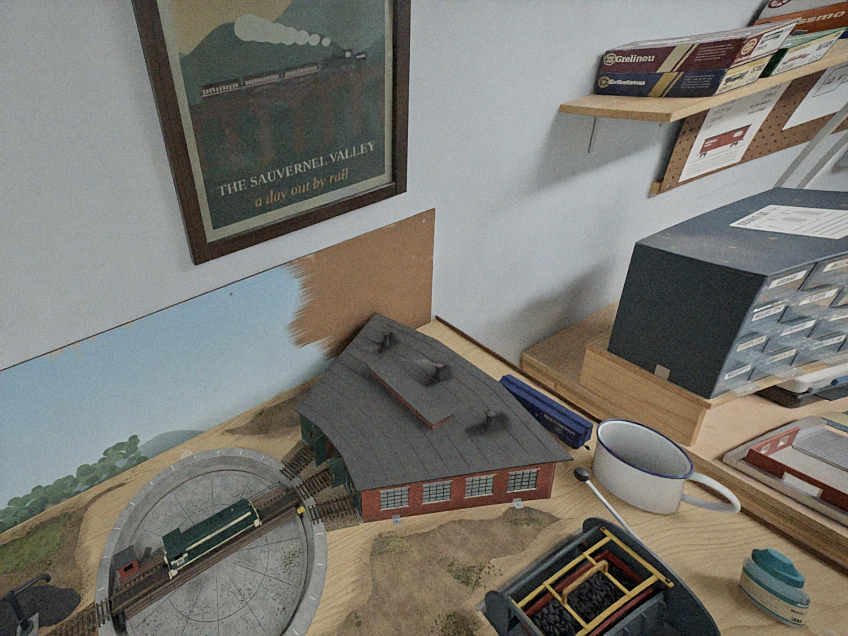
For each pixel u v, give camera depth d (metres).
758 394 1.206
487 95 0.961
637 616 0.599
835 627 0.651
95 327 0.757
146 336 0.794
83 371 0.765
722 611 0.642
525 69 0.983
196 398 0.891
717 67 0.934
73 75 0.617
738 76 0.946
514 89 0.990
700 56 0.946
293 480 0.809
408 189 0.958
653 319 1.053
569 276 1.359
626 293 1.081
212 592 0.702
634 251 1.038
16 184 0.633
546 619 0.595
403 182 0.917
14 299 0.685
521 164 1.087
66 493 0.835
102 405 0.804
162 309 0.791
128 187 0.700
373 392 0.843
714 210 1.107
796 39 0.997
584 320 1.466
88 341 0.750
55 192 0.658
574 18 0.992
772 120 1.420
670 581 0.600
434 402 0.782
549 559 0.620
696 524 0.709
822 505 0.999
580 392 1.251
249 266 0.850
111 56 0.629
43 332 0.722
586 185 1.233
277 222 0.819
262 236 0.814
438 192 0.999
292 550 0.738
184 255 0.782
